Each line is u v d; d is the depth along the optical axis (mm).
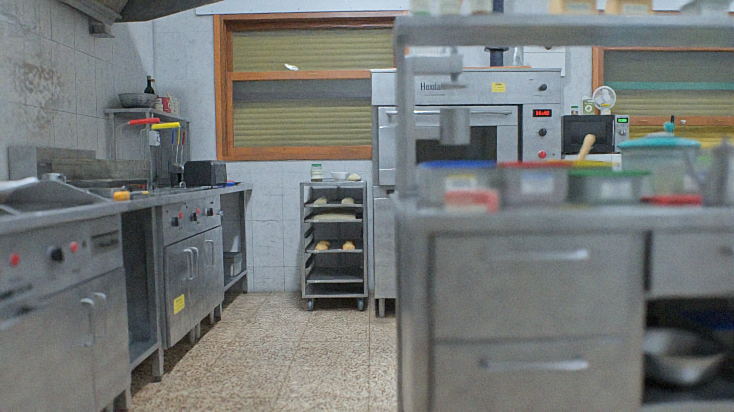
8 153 2607
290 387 2546
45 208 1808
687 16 1474
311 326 3540
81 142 3303
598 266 1156
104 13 3365
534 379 1174
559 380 1173
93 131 3452
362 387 2539
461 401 1178
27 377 1477
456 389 1176
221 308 3703
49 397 1624
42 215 1574
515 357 1171
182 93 4455
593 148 4022
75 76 3232
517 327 1166
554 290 1160
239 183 4338
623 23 1477
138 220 2614
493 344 1169
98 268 1972
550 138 3542
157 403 2369
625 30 1535
